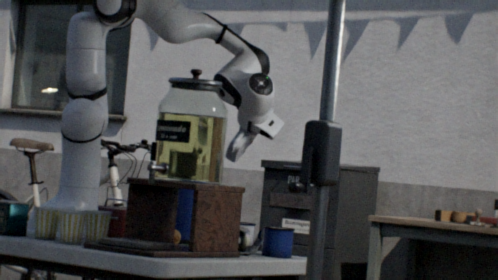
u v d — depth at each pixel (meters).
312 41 6.935
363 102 6.730
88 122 3.630
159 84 7.520
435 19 6.522
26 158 8.096
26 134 8.109
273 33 7.083
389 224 6.087
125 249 3.246
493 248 6.263
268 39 7.100
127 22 3.753
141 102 7.590
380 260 6.132
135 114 7.610
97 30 3.721
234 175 7.172
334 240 6.255
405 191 6.556
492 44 6.334
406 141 6.571
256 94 3.626
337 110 6.817
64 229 3.416
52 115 7.992
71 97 3.764
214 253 3.385
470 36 6.405
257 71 3.719
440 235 5.932
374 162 6.670
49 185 7.969
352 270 6.395
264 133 3.742
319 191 3.093
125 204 7.610
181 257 3.279
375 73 6.700
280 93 7.031
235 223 3.450
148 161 7.531
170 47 7.491
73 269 3.332
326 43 3.109
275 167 6.452
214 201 3.372
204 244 3.349
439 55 6.496
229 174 7.192
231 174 7.184
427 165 6.495
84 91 3.755
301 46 6.973
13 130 8.177
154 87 7.540
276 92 7.047
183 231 3.767
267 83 3.643
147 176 7.528
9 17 8.263
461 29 6.435
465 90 6.401
